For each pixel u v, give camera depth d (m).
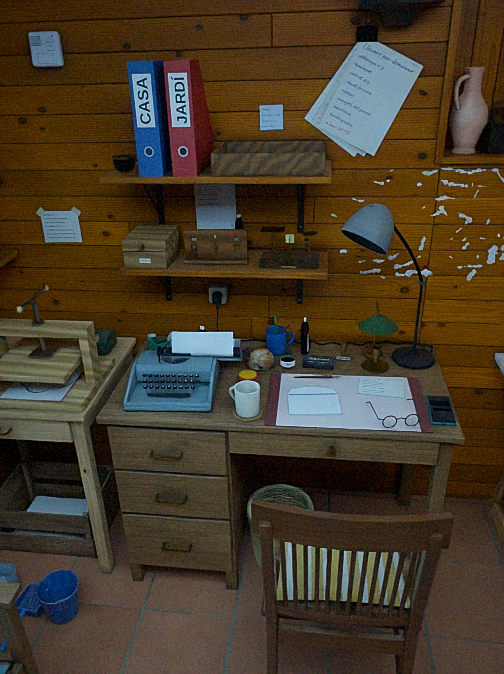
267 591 1.394
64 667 1.850
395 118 1.839
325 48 1.774
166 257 1.915
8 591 1.424
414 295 2.100
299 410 1.778
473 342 2.154
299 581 1.551
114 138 1.981
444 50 1.735
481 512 2.412
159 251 1.908
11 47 1.890
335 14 1.729
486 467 2.402
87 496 2.006
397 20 1.665
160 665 1.847
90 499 2.011
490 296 2.065
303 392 1.870
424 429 1.680
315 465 2.513
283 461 2.525
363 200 1.968
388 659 1.845
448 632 1.924
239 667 1.834
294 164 1.676
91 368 1.909
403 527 1.202
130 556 2.058
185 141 1.676
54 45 1.838
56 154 2.033
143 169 1.729
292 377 1.966
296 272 1.870
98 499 2.019
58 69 1.902
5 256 2.135
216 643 1.911
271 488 2.216
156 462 1.843
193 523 1.944
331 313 2.175
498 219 1.940
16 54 1.899
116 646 1.911
